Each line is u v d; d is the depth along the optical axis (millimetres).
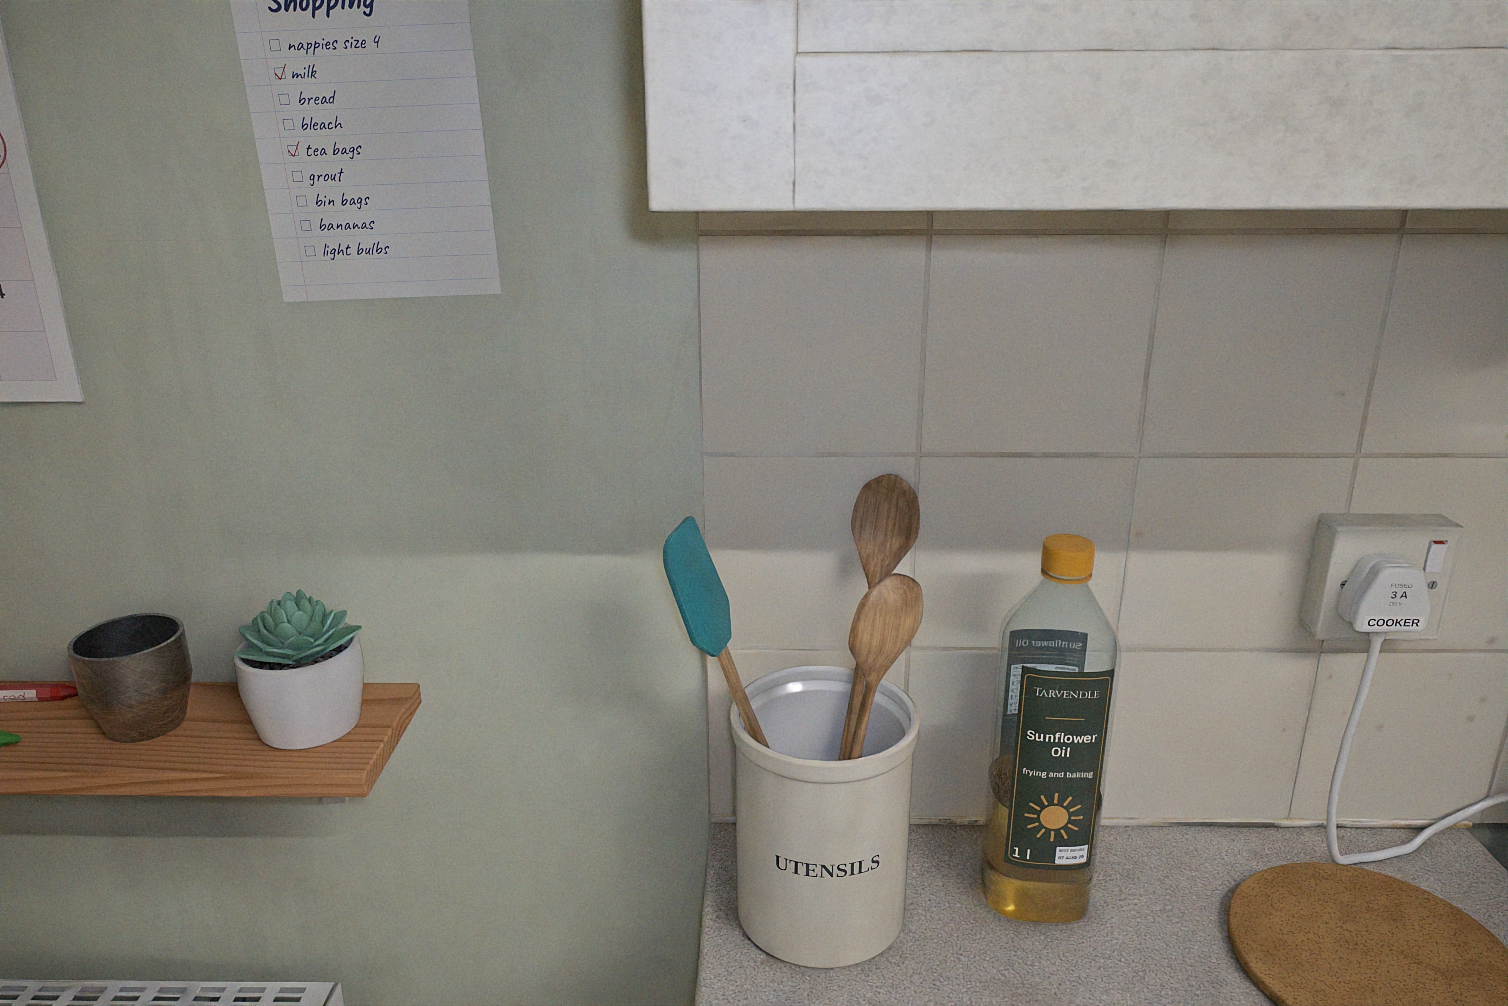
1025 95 393
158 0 684
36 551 816
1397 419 755
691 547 702
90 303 751
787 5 384
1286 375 745
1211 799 863
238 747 763
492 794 883
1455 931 746
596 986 949
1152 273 724
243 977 953
